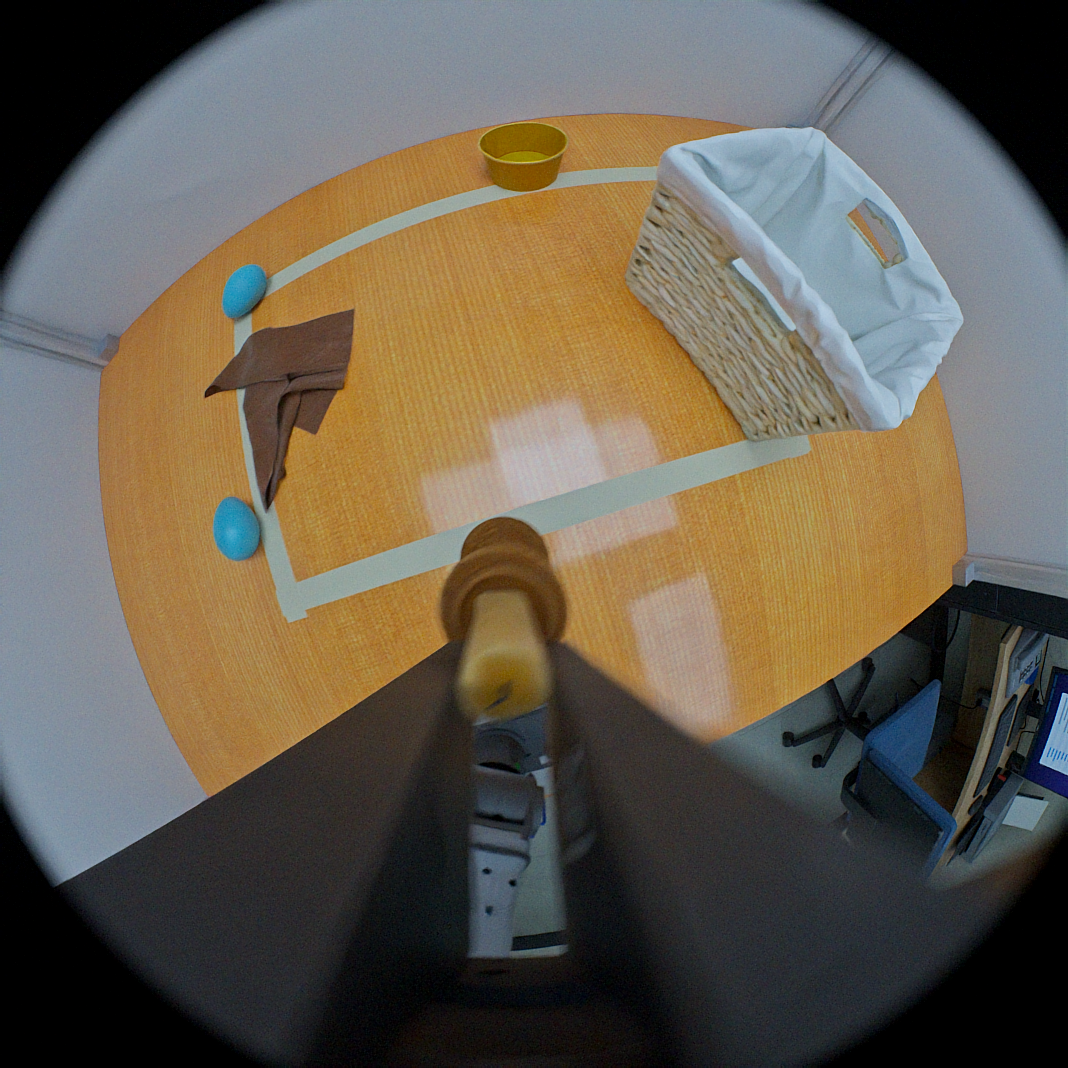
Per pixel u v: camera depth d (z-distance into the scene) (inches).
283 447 14.13
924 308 7.88
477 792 9.92
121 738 10.87
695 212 7.57
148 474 14.14
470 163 13.55
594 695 2.07
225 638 14.95
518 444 14.77
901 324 8.60
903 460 15.30
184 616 14.80
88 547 12.38
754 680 15.79
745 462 15.05
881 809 23.14
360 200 13.52
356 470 14.64
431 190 13.65
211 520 14.53
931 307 7.55
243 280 11.67
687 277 10.53
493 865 7.94
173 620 14.79
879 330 9.69
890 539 15.58
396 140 12.35
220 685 15.12
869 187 6.34
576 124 13.40
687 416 14.86
